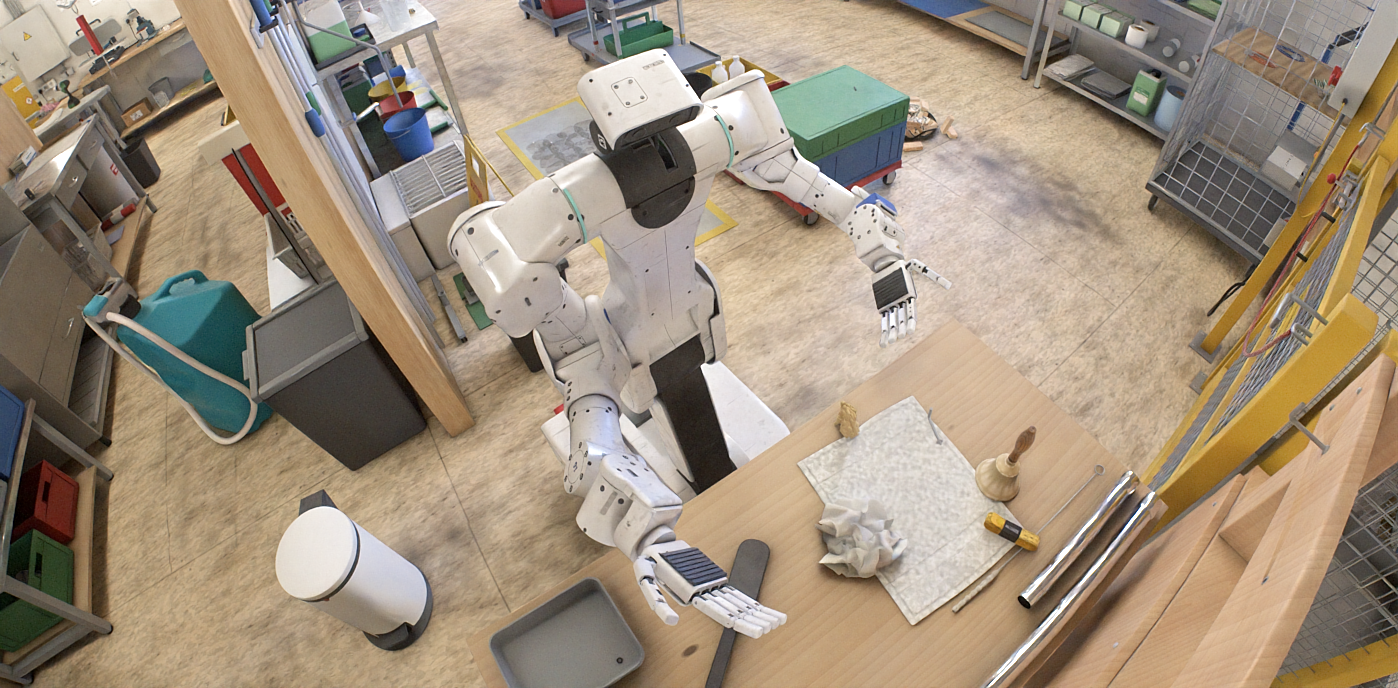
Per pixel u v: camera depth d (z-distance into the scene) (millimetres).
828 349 2150
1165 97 2709
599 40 3681
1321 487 396
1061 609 765
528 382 2146
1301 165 1414
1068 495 909
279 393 1534
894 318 1075
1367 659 644
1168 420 1834
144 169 3590
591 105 653
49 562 1420
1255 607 359
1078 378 1984
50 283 1965
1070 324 2143
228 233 3027
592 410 865
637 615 850
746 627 590
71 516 1648
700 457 1303
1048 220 2533
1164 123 2776
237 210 3184
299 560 1283
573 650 816
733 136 803
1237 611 386
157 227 3236
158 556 1717
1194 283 2237
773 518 937
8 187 2175
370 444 1908
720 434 1310
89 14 3609
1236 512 665
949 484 943
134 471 1966
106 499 1876
